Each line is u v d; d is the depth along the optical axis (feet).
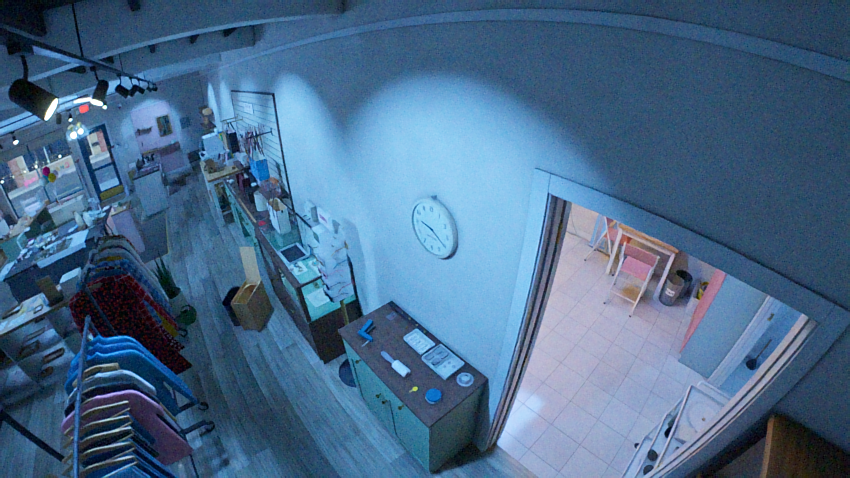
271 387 8.688
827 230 1.357
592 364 9.150
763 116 1.546
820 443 1.438
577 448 6.919
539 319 4.994
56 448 5.320
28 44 1.122
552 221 3.747
